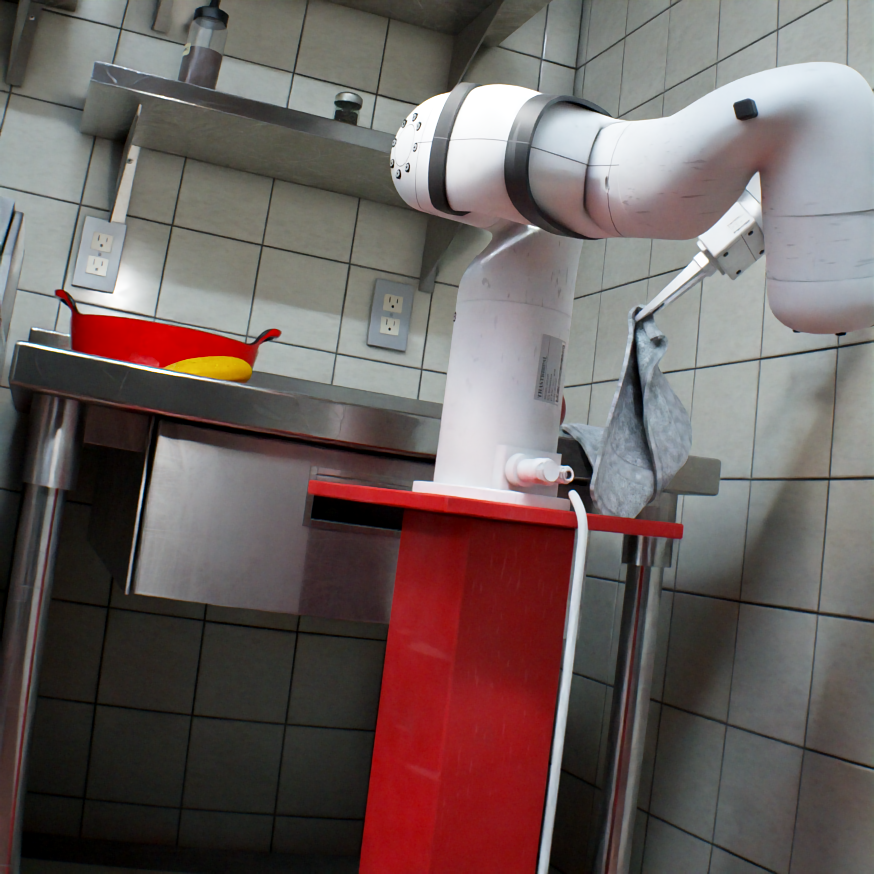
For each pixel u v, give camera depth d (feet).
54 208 5.711
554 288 2.938
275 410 3.281
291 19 6.478
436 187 2.732
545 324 2.903
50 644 5.222
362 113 6.534
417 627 2.734
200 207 6.035
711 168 2.329
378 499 2.664
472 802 2.530
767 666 4.149
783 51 5.049
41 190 5.701
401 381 6.287
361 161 5.717
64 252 5.686
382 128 6.565
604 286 6.179
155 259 5.876
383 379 6.248
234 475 3.252
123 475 3.789
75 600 5.326
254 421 3.248
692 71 5.795
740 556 4.496
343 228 6.341
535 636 2.715
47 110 5.798
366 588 3.335
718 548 4.650
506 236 3.044
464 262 6.596
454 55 6.775
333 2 6.607
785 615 4.136
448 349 6.440
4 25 5.789
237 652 5.593
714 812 4.187
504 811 2.573
